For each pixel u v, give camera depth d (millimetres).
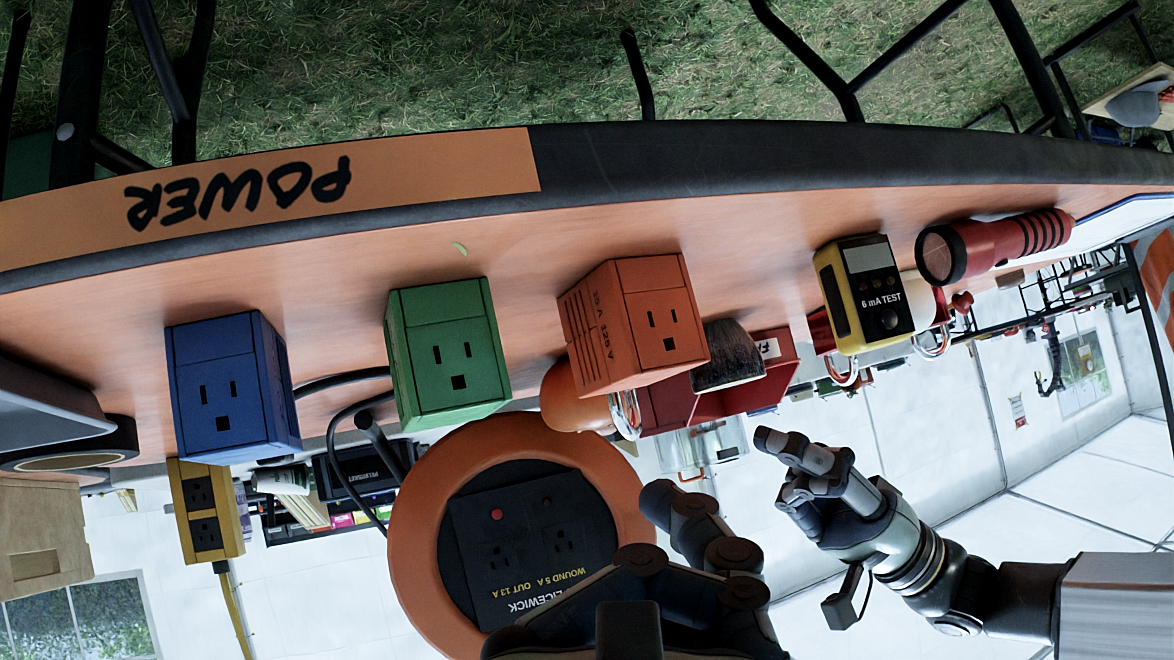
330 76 1202
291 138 1403
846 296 349
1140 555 376
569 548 590
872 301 347
